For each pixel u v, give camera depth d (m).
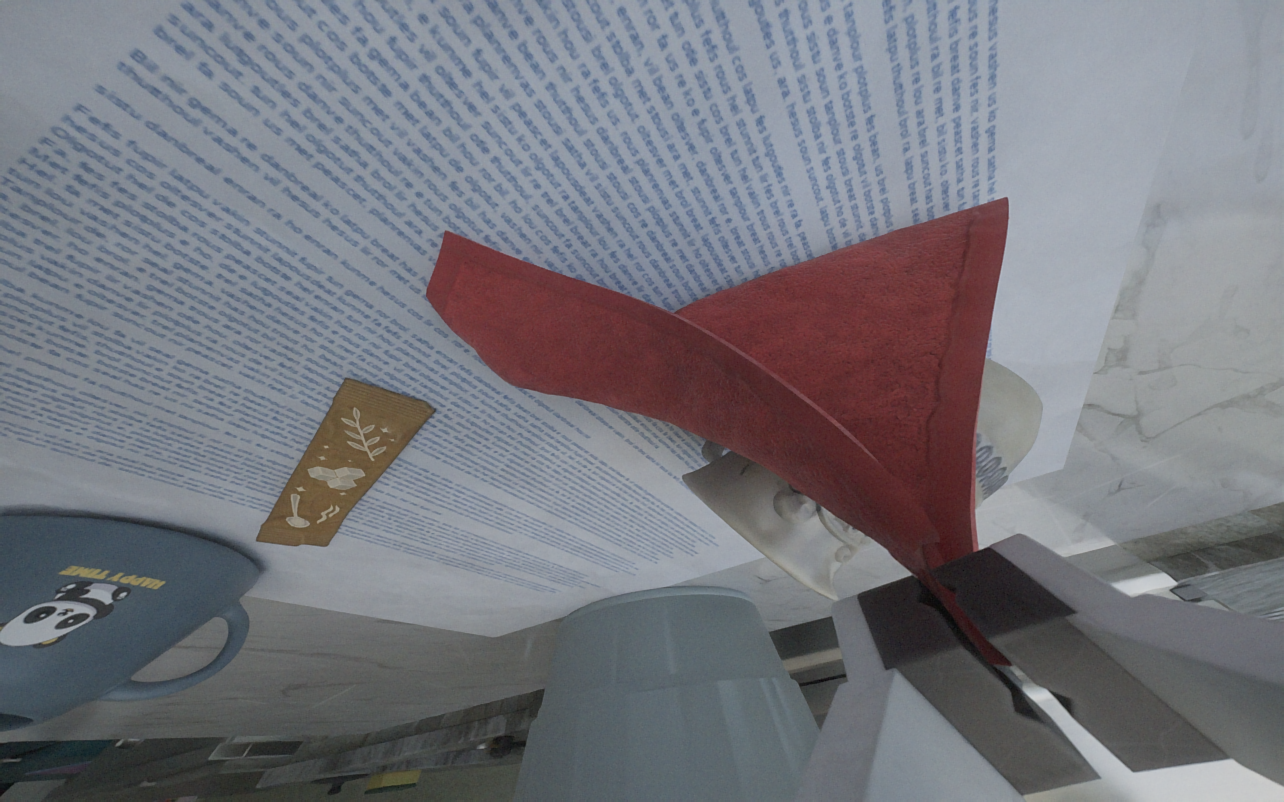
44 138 0.078
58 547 0.144
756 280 0.112
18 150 0.079
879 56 0.086
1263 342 0.178
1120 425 0.216
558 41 0.077
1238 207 0.125
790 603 0.388
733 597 0.320
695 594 0.305
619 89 0.084
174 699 0.357
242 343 0.115
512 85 0.081
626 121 0.088
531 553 0.237
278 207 0.092
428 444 0.156
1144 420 0.216
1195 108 0.102
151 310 0.105
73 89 0.074
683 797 0.185
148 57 0.072
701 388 0.092
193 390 0.124
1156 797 0.345
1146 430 0.224
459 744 0.618
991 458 0.088
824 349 0.099
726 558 0.282
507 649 0.378
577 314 0.108
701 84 0.085
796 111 0.091
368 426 0.138
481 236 0.102
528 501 0.195
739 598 0.324
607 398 0.114
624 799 0.187
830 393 0.094
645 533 0.237
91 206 0.087
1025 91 0.094
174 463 0.146
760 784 0.194
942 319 0.085
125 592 0.149
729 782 0.192
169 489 0.156
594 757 0.207
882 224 0.114
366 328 0.117
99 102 0.075
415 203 0.095
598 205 0.100
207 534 0.181
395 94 0.080
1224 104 0.102
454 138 0.086
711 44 0.081
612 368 0.110
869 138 0.097
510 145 0.089
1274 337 0.177
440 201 0.095
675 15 0.077
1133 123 0.102
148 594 0.155
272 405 0.133
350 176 0.089
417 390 0.136
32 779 1.070
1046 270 0.133
